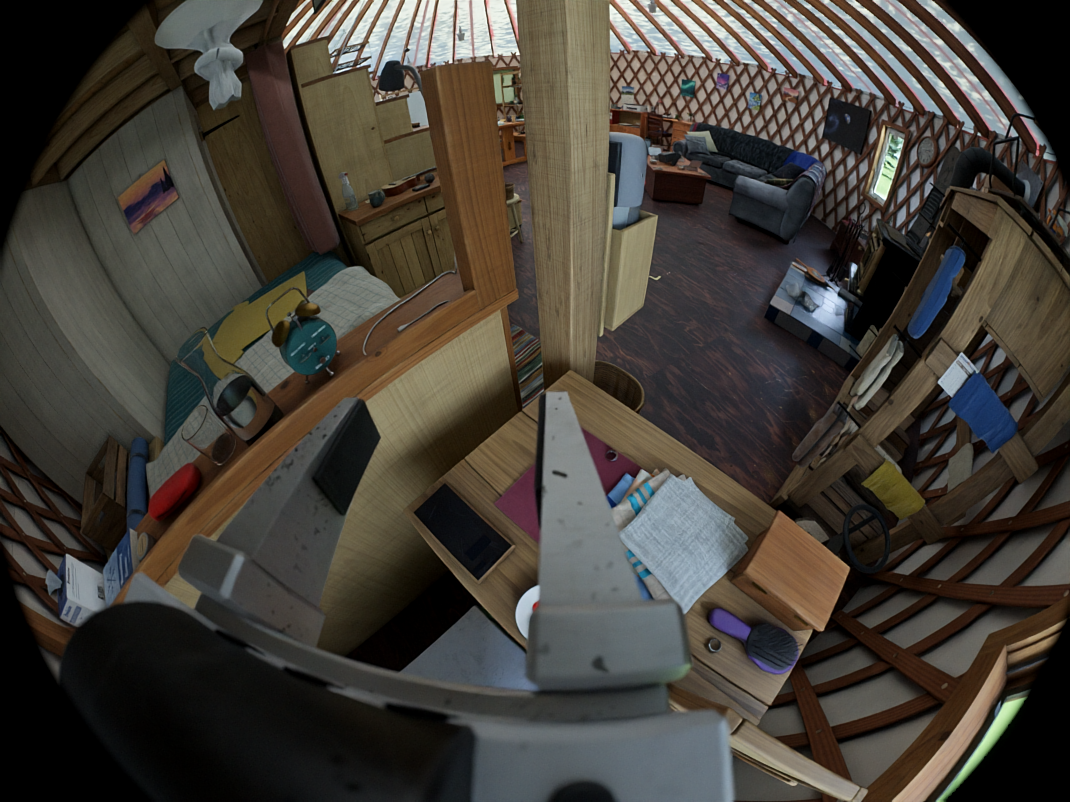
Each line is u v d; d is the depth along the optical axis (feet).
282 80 2.639
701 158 12.759
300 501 0.214
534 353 6.119
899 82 2.956
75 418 1.420
